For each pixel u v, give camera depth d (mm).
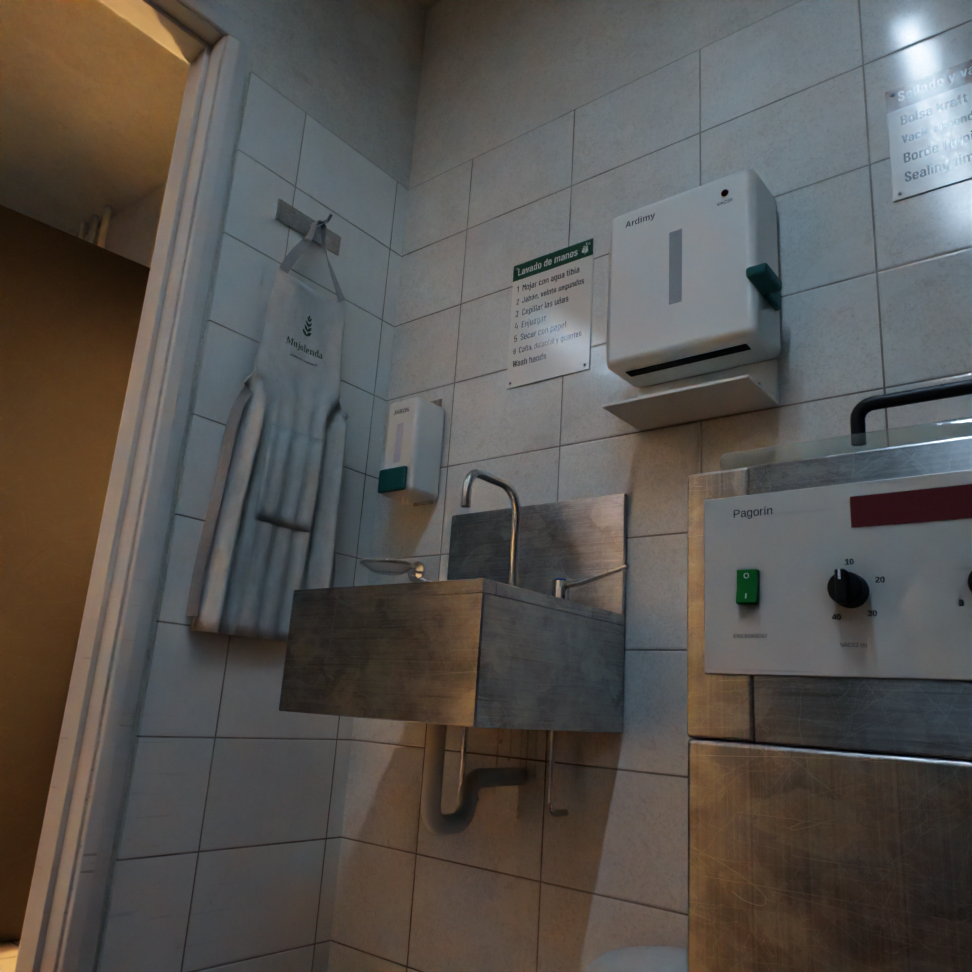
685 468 1414
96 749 1341
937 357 1196
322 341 1776
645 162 1639
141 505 1449
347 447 1855
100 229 3294
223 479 1539
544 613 1220
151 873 1390
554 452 1606
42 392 2373
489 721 1091
